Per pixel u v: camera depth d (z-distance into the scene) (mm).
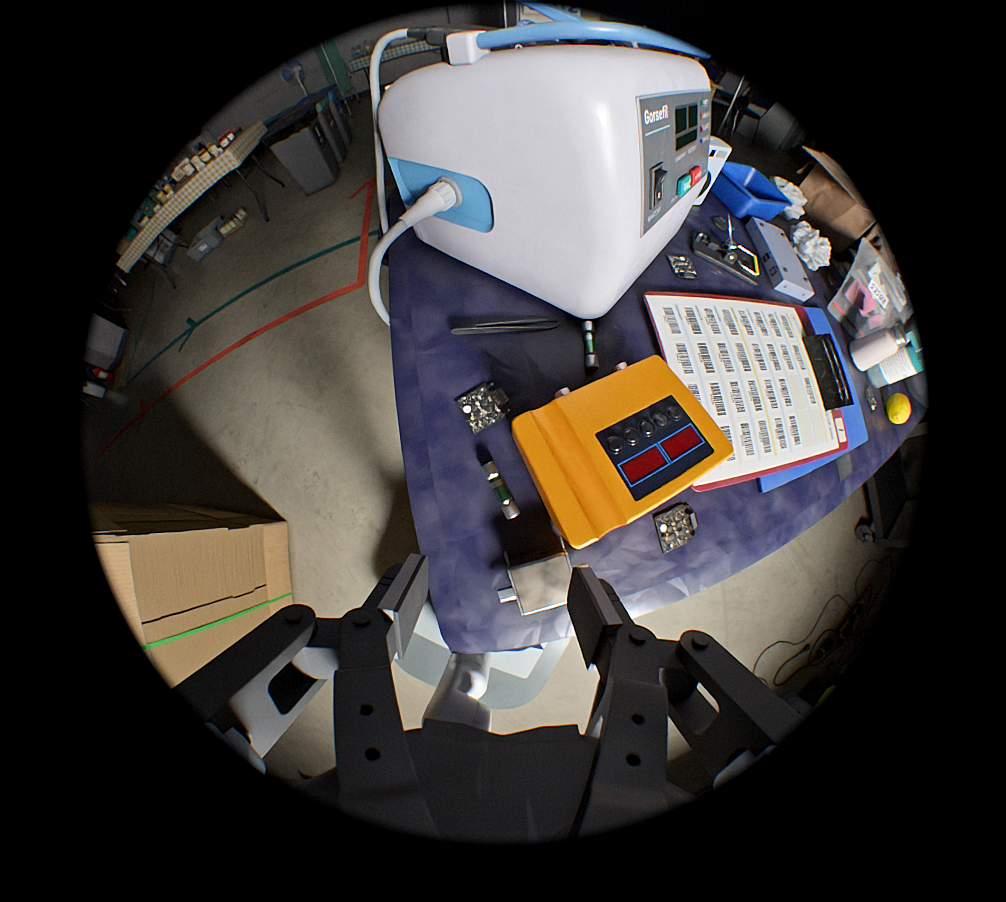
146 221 773
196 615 439
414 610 81
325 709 755
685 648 51
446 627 216
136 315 1594
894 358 175
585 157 114
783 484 223
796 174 1539
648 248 204
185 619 393
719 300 264
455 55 79
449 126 129
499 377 266
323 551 937
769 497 222
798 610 731
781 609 750
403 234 324
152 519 492
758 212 290
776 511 217
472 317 283
